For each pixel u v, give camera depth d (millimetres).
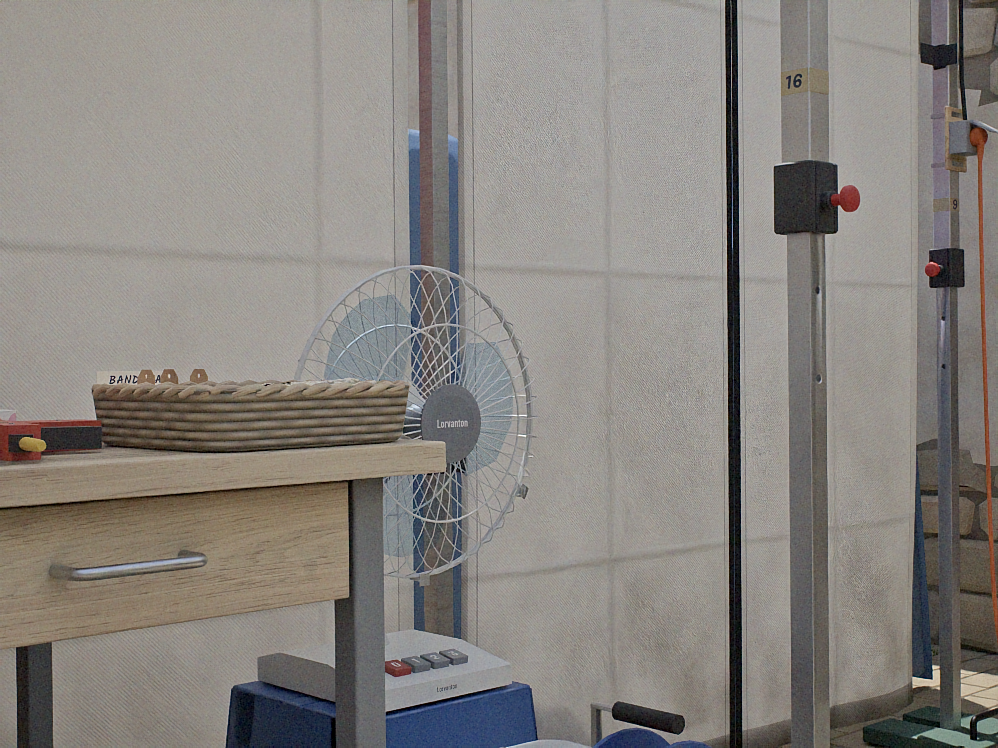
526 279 2231
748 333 2585
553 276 2269
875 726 3010
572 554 2295
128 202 1785
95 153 1755
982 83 3911
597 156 2339
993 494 3902
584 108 2319
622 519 2375
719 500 2534
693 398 2486
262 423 1050
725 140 2545
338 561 1112
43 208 1708
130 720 1785
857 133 2796
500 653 2199
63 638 959
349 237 2018
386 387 1128
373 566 1135
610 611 2356
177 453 1040
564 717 2280
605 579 2349
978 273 3910
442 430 1515
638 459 2399
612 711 1909
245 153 1902
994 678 3612
